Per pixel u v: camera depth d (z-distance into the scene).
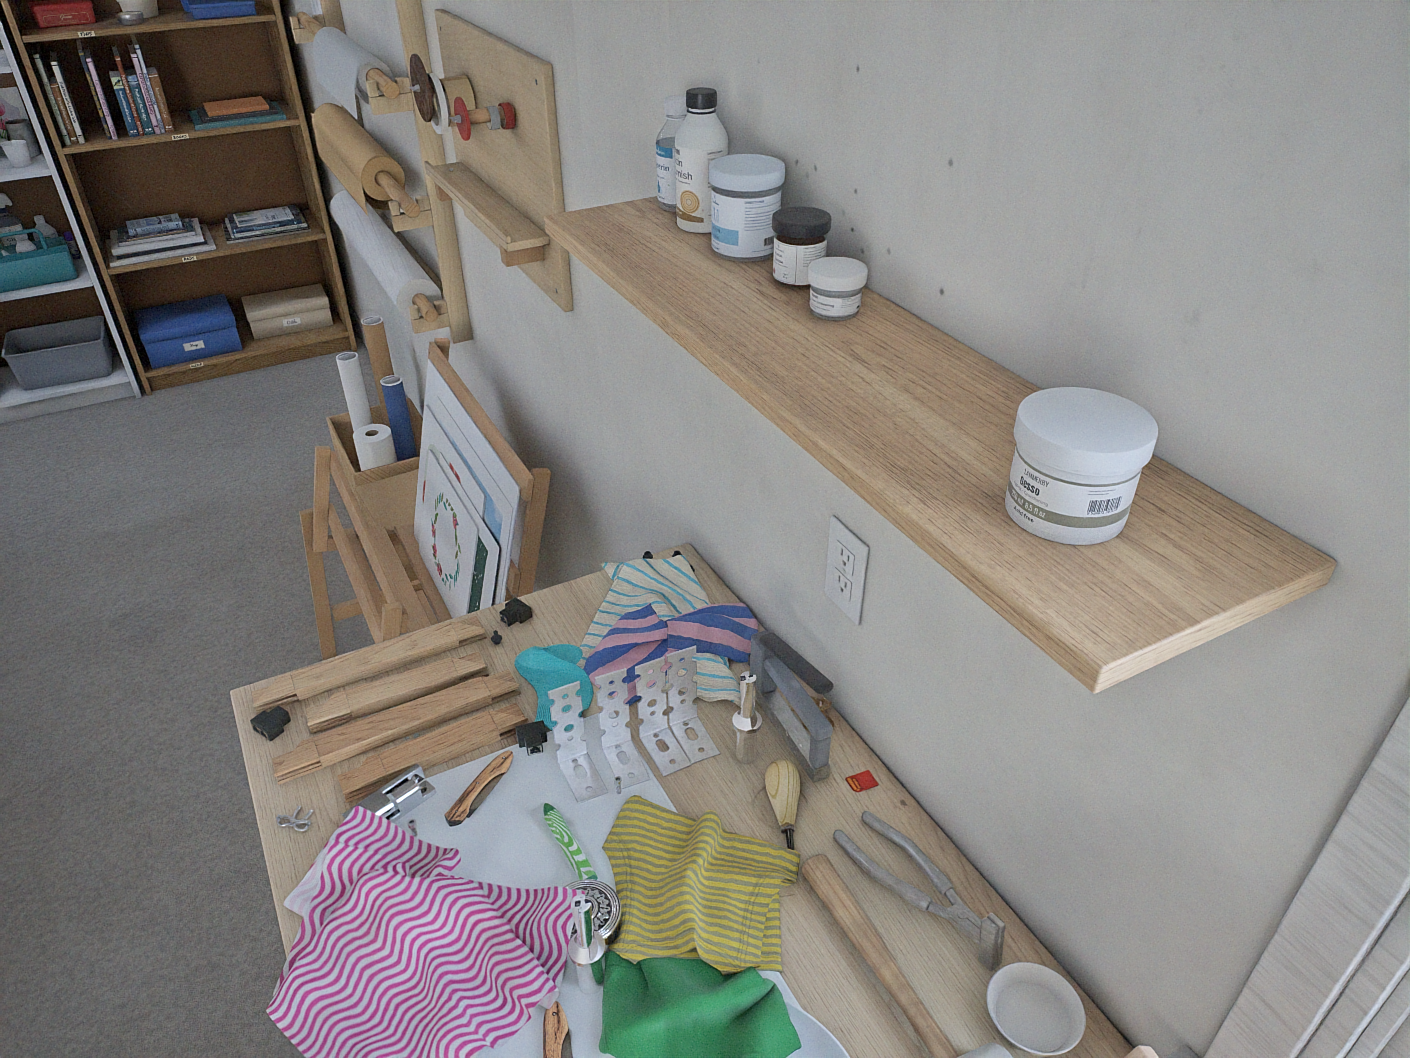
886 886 1.058
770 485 1.275
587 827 1.136
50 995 1.923
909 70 0.834
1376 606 0.605
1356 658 0.627
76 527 3.169
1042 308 0.777
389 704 1.288
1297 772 0.690
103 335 3.759
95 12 3.459
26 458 3.507
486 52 1.726
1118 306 0.713
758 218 0.997
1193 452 0.691
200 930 2.031
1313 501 0.622
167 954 1.990
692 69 1.152
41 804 2.291
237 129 3.552
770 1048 0.899
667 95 1.224
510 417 2.380
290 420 3.708
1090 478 0.603
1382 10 0.513
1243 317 0.629
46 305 3.845
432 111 1.819
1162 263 0.670
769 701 1.266
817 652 1.290
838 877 1.056
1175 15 0.613
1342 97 0.541
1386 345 0.557
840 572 1.166
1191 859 0.803
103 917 2.057
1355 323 0.569
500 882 1.079
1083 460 0.593
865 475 0.700
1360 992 0.695
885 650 1.137
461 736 1.226
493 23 1.706
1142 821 0.841
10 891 2.108
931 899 1.030
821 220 0.935
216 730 2.470
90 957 1.986
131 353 4.035
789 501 1.241
